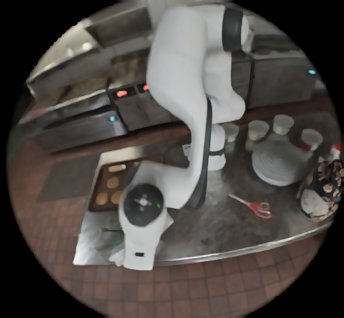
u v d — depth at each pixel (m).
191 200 0.305
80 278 1.335
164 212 0.239
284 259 1.141
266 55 1.769
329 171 0.434
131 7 1.407
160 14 1.910
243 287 1.087
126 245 0.310
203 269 1.243
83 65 2.338
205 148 0.295
